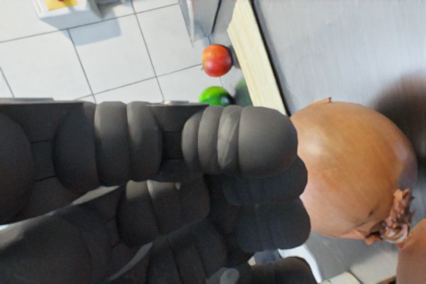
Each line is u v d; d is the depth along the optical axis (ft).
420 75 0.299
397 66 0.327
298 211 0.172
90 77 1.983
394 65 0.331
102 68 1.993
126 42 2.005
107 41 1.976
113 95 2.031
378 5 0.327
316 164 0.279
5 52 1.857
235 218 0.180
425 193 0.348
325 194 0.270
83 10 1.716
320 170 0.275
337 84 0.471
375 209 0.260
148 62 2.056
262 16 0.745
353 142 0.270
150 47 2.045
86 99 1.995
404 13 0.296
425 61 0.288
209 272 0.167
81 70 1.963
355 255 0.622
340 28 0.413
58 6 1.678
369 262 0.564
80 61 1.961
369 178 0.254
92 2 1.807
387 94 0.357
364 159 0.260
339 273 0.771
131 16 1.989
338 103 0.335
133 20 1.995
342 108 0.315
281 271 0.175
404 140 0.284
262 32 0.788
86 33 1.941
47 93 1.937
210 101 1.593
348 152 0.266
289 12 0.571
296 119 0.342
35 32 1.876
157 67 2.073
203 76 2.156
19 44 1.868
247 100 1.342
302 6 0.508
